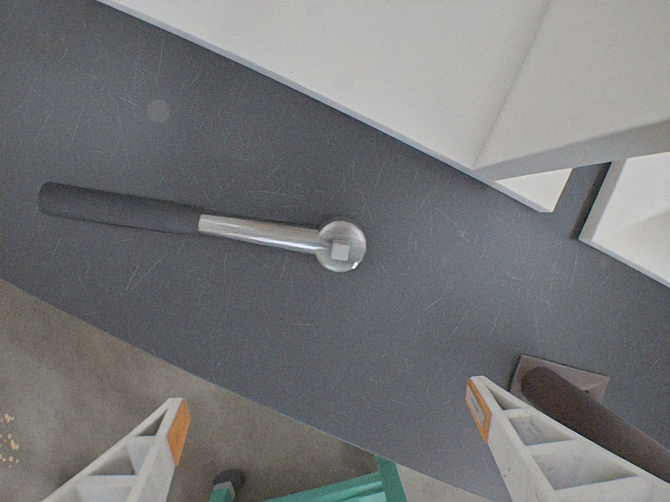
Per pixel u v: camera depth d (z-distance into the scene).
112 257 0.275
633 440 0.185
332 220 0.261
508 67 0.255
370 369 0.285
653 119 0.111
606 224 0.265
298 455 1.063
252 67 0.262
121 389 1.037
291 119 0.270
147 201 0.257
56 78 0.264
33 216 0.271
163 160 0.270
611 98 0.138
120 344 1.027
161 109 0.267
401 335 0.284
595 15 0.177
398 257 0.280
